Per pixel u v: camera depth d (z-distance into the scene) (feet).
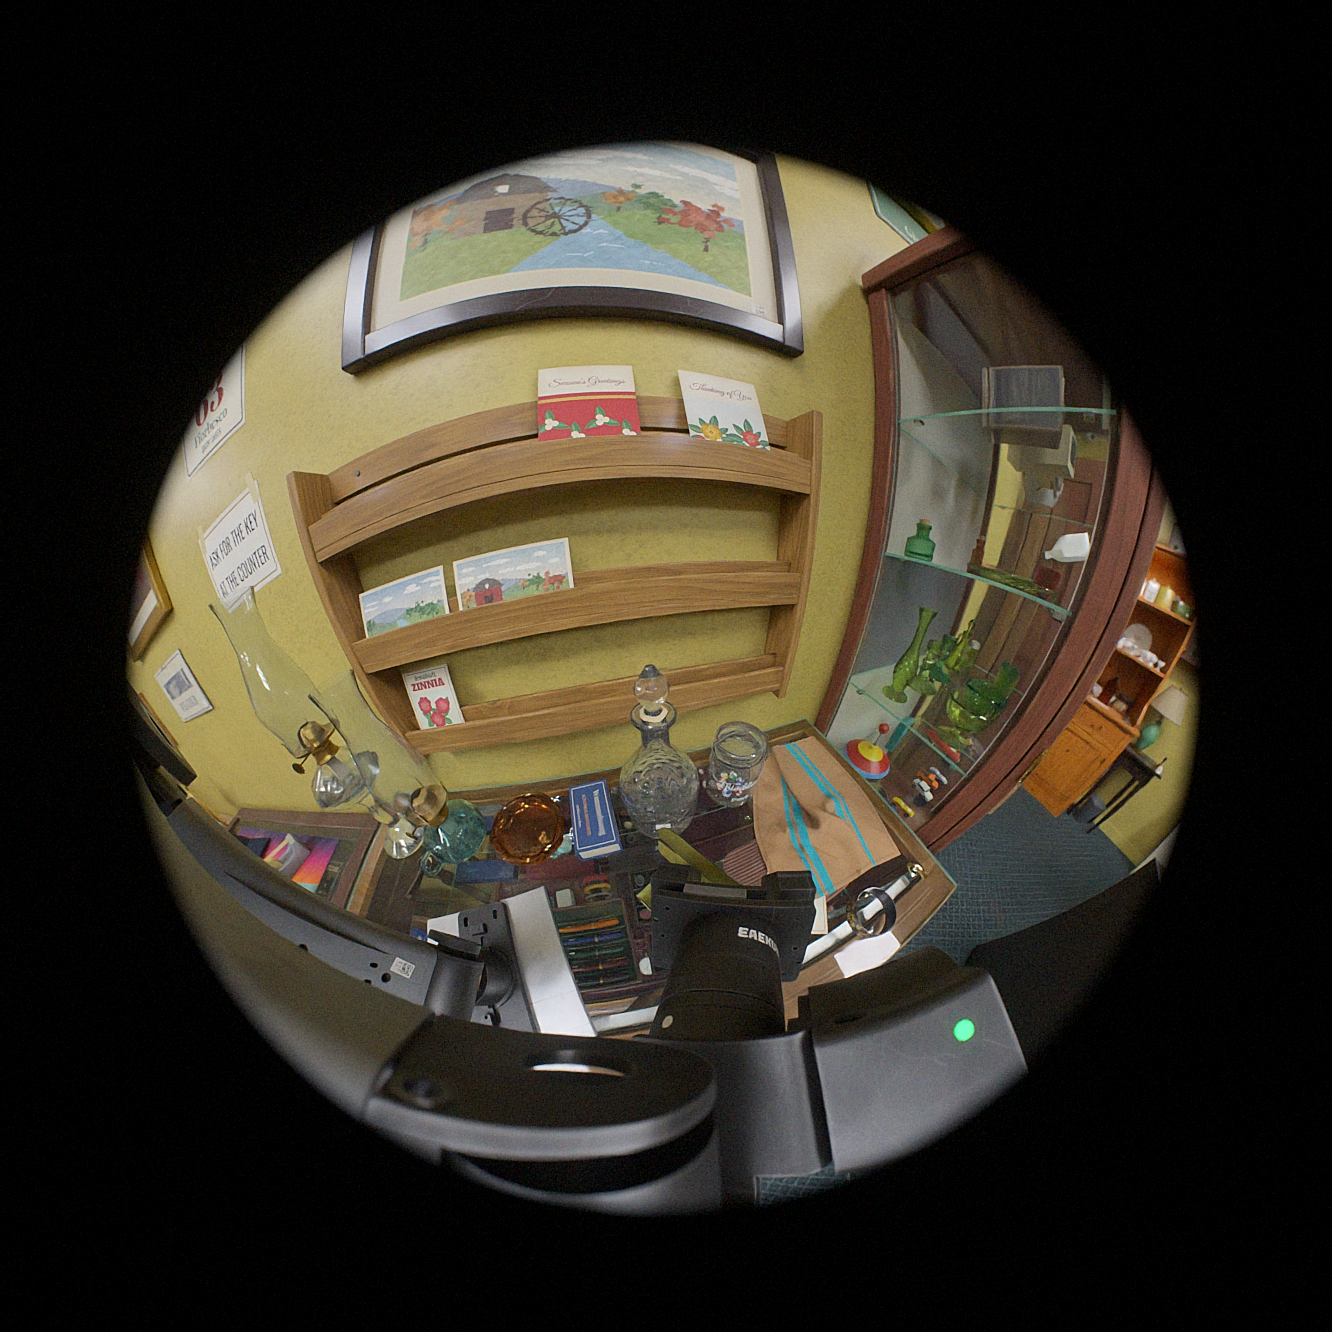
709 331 0.517
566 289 0.301
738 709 1.622
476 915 0.694
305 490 0.301
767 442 0.738
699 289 0.379
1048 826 1.809
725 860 1.000
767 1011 0.173
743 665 1.279
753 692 1.289
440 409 0.468
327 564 0.473
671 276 0.333
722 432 0.697
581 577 0.869
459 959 0.345
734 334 0.517
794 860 0.941
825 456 0.895
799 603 1.062
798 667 1.579
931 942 1.588
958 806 0.772
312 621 0.615
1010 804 2.696
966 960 1.112
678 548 1.016
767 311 0.446
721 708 1.574
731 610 1.237
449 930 0.624
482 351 0.394
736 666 1.270
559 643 1.098
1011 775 0.530
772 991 0.209
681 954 0.308
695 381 0.622
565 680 1.200
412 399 0.400
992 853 2.158
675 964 0.294
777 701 1.694
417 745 0.924
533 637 1.049
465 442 0.552
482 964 0.394
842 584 1.326
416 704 0.914
